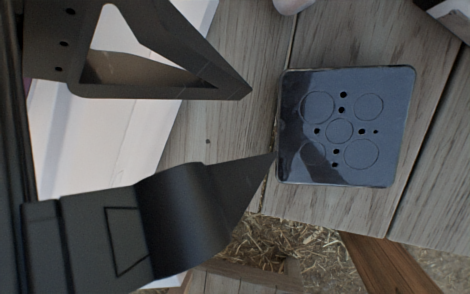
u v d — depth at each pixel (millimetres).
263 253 1102
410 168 224
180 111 249
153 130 198
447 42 191
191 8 158
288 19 206
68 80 80
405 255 553
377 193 236
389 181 188
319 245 1037
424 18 189
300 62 214
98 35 101
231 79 102
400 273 489
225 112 240
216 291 937
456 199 224
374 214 243
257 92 229
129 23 65
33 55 67
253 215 1053
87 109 115
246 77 227
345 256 1029
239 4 210
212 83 102
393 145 180
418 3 180
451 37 189
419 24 191
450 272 963
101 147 139
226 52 224
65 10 58
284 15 191
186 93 104
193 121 250
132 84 91
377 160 185
